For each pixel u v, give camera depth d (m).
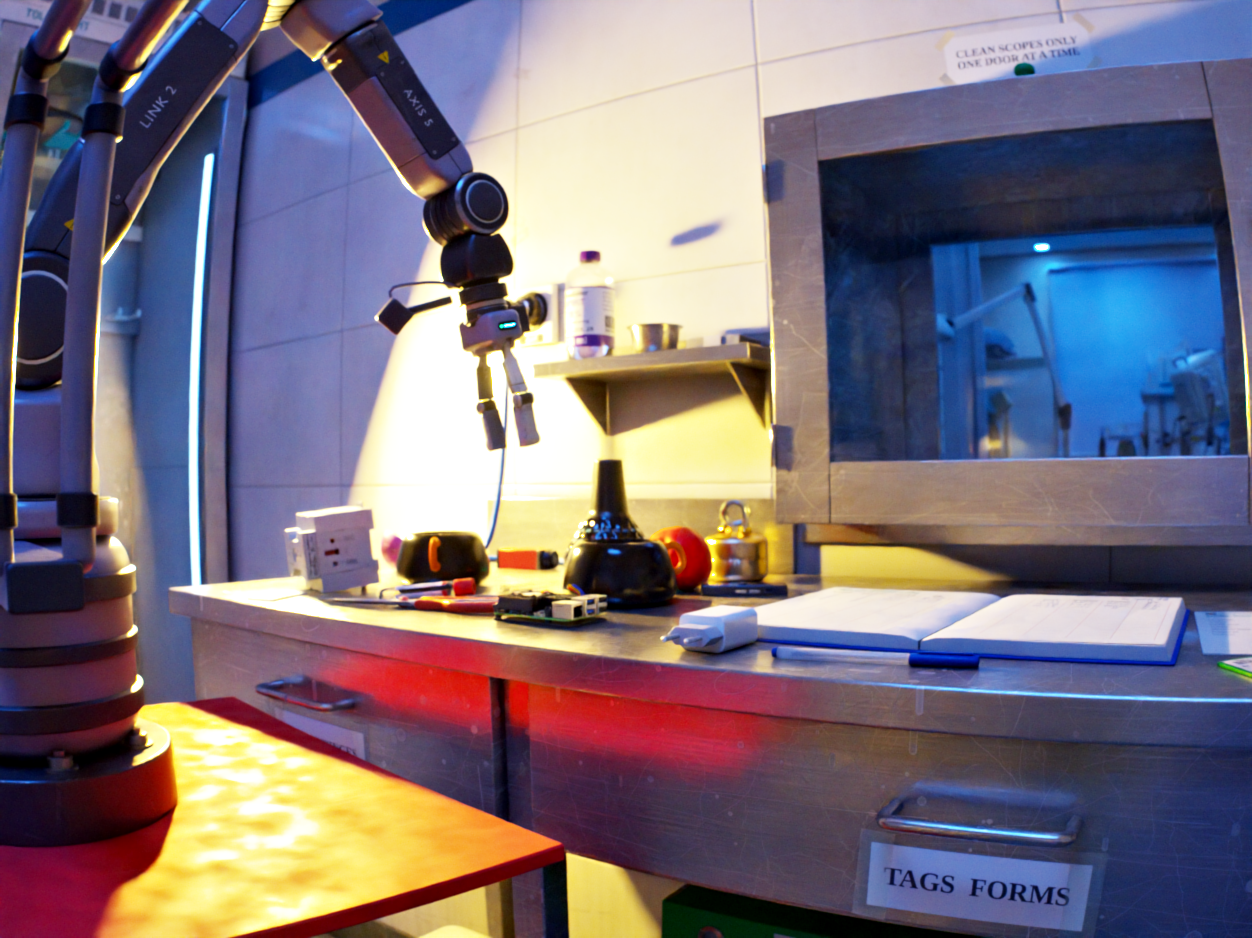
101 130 0.390
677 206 1.336
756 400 1.234
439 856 0.540
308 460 1.830
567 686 0.692
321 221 1.818
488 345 0.802
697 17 1.310
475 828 0.592
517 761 0.758
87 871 0.455
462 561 1.104
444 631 0.781
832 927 0.748
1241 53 0.863
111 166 0.399
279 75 1.941
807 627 0.701
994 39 1.053
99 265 0.398
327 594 1.030
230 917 0.427
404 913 1.699
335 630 0.850
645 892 1.372
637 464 1.378
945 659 0.586
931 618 0.721
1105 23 0.965
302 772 0.696
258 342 1.942
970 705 0.521
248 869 0.495
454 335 1.591
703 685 0.626
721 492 1.300
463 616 0.872
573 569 0.939
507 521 1.504
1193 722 0.441
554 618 0.809
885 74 1.145
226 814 0.585
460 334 0.822
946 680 0.548
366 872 0.508
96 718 0.530
